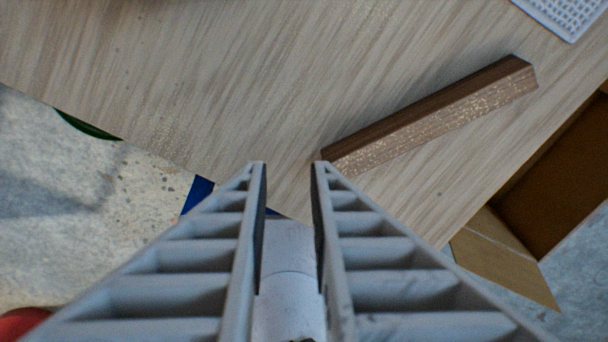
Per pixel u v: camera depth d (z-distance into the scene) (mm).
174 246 80
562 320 1805
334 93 466
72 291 1580
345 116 480
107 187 1366
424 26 435
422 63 454
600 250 1615
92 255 1501
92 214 1415
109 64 438
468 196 545
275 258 756
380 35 437
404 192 537
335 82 460
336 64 450
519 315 65
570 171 1259
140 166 1335
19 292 1568
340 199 101
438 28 437
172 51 434
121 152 1307
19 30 417
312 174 113
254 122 478
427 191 538
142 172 1346
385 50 445
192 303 72
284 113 475
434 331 63
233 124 478
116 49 431
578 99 485
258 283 90
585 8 432
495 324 63
